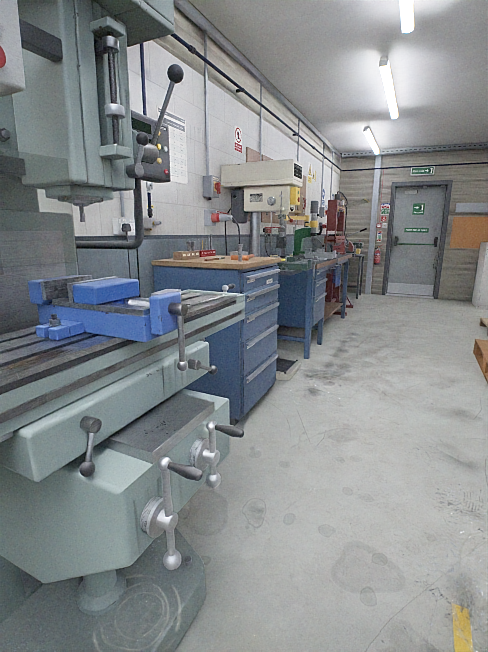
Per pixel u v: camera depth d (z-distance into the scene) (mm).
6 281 829
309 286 3197
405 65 3092
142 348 760
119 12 626
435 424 2210
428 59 2968
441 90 3620
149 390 757
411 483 1683
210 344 2117
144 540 631
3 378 496
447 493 1612
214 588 1176
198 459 732
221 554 1307
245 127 3120
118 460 642
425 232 6507
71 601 996
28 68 593
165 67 2110
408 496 1598
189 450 740
